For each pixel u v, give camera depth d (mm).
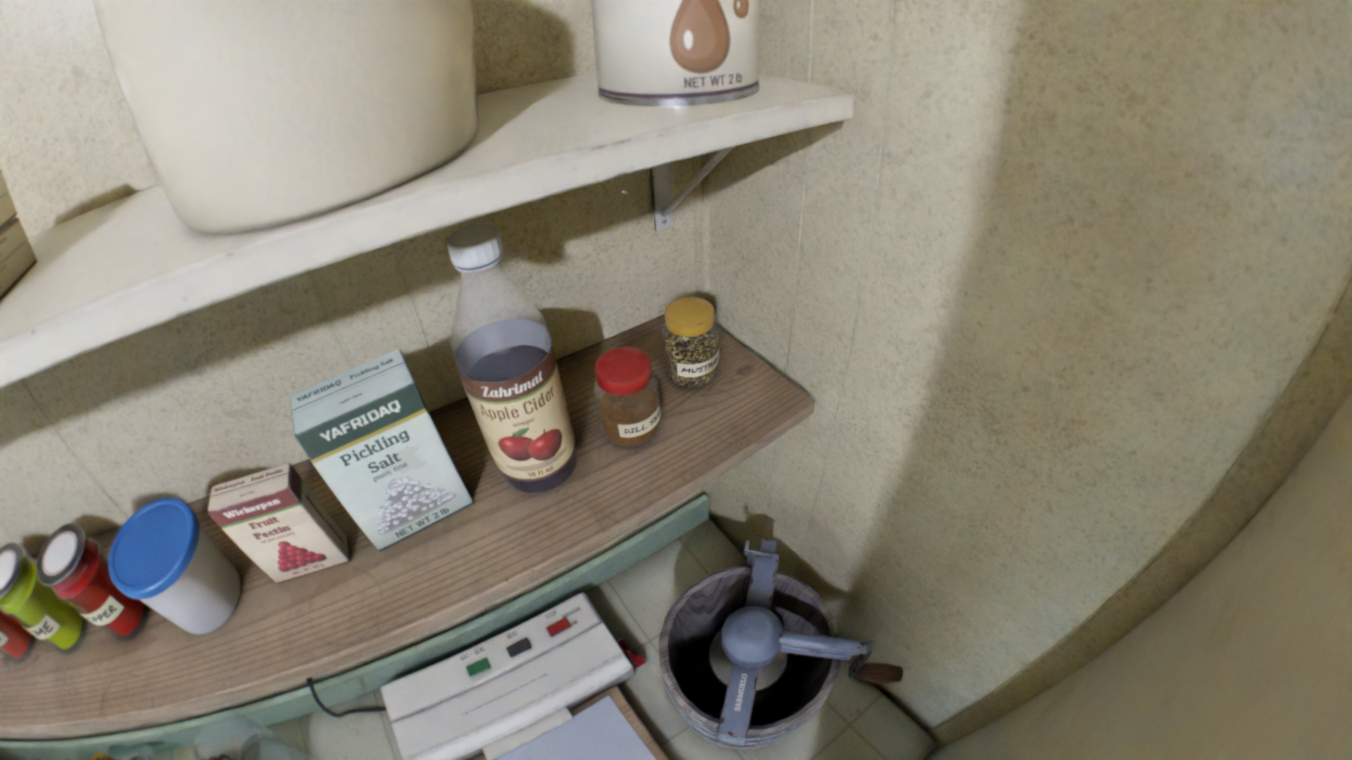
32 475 223
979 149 311
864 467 505
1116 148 232
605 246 556
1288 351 160
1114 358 261
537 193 238
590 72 468
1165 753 96
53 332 114
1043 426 316
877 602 546
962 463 391
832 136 418
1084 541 295
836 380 506
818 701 427
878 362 449
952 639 443
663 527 804
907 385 426
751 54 327
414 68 194
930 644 476
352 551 338
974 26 284
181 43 126
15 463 208
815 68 409
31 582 149
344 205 190
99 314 128
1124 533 264
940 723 489
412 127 203
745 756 504
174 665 203
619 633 687
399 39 182
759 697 507
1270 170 157
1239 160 172
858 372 475
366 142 185
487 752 467
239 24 133
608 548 788
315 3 148
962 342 365
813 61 408
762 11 436
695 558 811
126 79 131
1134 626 254
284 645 252
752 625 472
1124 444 261
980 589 397
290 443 408
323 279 386
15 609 120
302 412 290
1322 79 120
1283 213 155
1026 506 340
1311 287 145
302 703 473
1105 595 279
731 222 579
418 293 446
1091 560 290
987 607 392
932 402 406
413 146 206
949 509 414
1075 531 301
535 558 350
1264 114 153
